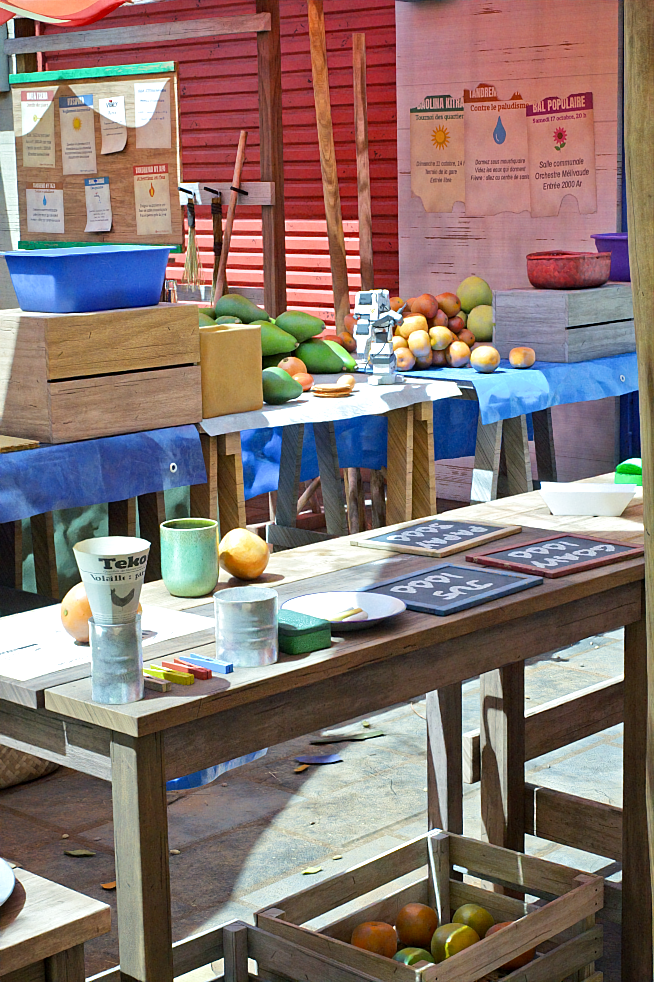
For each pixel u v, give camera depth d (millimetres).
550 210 6700
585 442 6748
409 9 7029
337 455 5643
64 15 6407
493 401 4860
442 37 6936
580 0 6479
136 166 6843
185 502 5362
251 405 4307
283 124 7710
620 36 6404
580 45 6507
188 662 2111
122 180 6912
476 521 2904
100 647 1978
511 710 3132
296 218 7755
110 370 3941
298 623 2191
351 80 7407
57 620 2360
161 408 4053
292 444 5523
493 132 6830
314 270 7726
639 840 2753
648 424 1422
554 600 2472
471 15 6825
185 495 5360
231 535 2539
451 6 6885
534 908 2877
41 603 4684
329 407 4420
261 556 2536
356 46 5788
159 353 4031
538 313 5222
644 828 2744
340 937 2829
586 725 3411
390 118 7292
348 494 6081
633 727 2730
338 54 7451
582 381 5147
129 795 1986
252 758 2795
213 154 8035
